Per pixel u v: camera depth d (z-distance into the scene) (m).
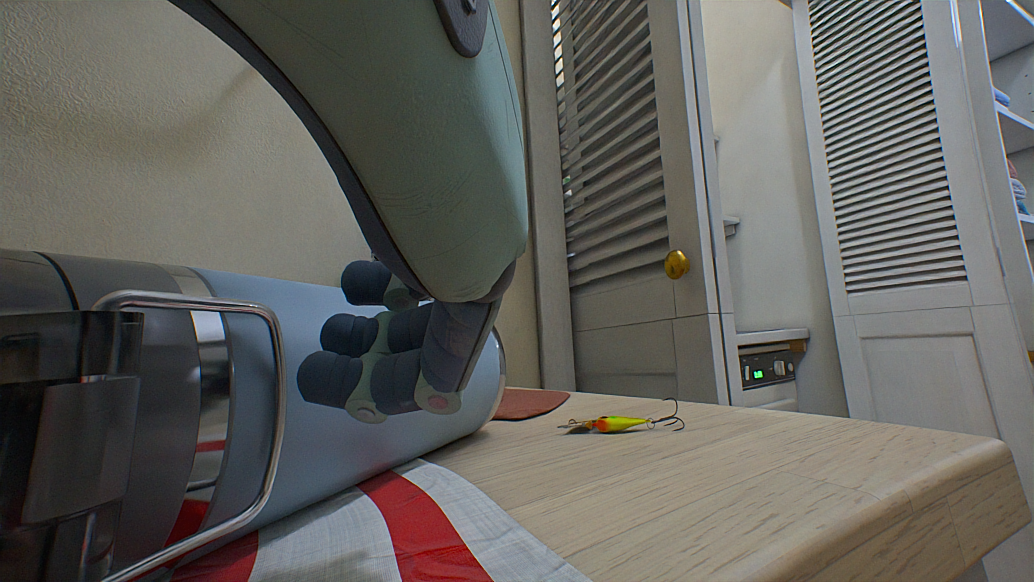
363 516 0.154
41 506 0.082
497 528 0.130
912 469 0.165
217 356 0.118
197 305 0.107
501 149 0.059
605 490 0.159
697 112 0.590
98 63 0.476
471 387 0.246
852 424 0.238
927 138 1.347
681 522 0.127
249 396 0.123
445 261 0.057
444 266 0.057
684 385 0.562
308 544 0.135
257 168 0.535
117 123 0.475
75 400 0.085
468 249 0.058
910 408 1.363
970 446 0.194
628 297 0.653
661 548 0.112
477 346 0.084
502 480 0.183
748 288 1.944
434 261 0.057
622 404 0.373
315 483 0.153
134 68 0.490
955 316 1.289
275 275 0.530
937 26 1.345
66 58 0.466
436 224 0.053
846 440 0.206
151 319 0.110
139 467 0.102
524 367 0.709
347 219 0.585
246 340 0.127
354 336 0.116
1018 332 1.230
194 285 0.126
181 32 0.516
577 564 0.108
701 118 0.586
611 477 0.174
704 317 0.538
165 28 0.509
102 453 0.086
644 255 0.637
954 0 1.354
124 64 0.486
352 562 0.119
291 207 0.550
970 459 0.183
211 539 0.108
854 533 0.127
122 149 0.474
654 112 0.619
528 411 0.347
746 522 0.124
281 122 0.557
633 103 0.679
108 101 0.475
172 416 0.107
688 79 0.579
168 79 0.503
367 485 0.192
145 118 0.487
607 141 0.723
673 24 0.590
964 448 0.192
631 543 0.116
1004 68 1.885
